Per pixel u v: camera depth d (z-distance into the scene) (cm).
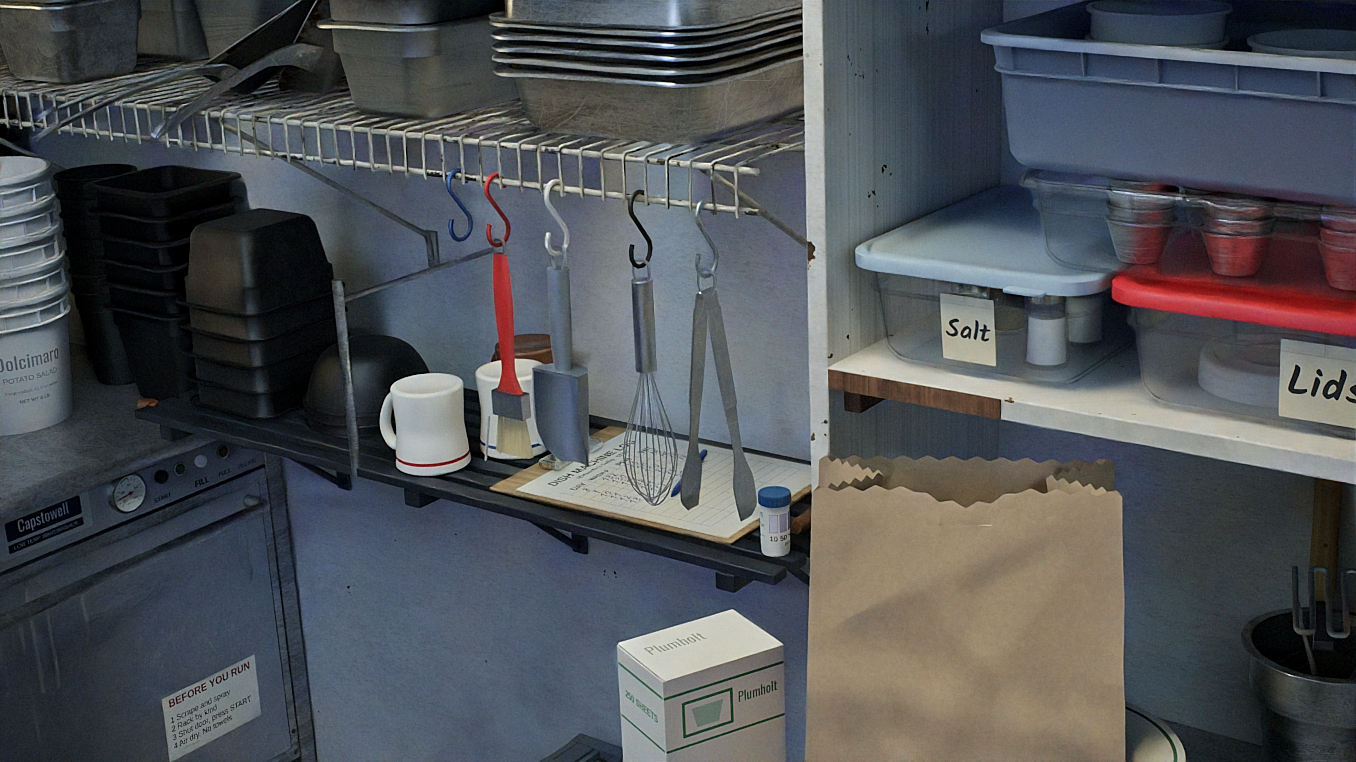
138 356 254.0
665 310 213.5
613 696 237.3
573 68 168.3
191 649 256.1
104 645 243.5
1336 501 167.7
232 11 219.0
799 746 220.3
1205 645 183.4
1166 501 181.5
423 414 203.3
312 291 230.0
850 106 155.4
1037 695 124.0
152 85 192.9
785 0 172.4
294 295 227.7
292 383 228.1
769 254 202.2
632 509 192.3
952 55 169.0
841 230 157.4
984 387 151.9
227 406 230.7
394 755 269.0
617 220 214.0
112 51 223.8
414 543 252.6
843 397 162.3
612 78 165.8
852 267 160.0
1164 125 138.1
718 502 193.1
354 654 267.9
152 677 251.1
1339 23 154.0
